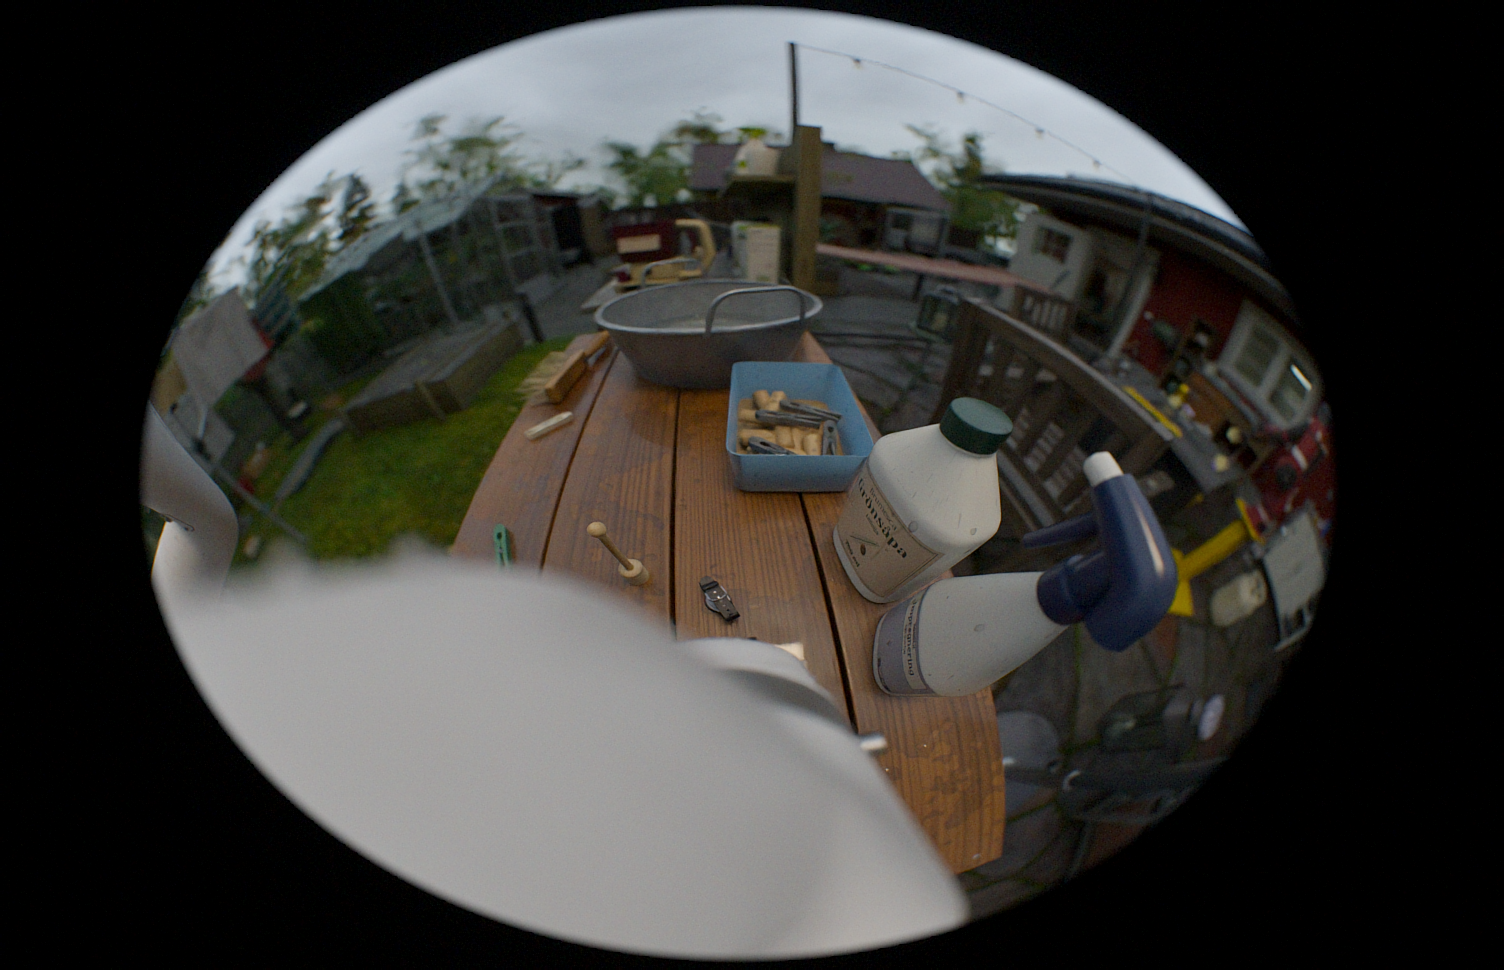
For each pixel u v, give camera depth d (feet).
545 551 1.042
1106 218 4.508
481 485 1.232
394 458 5.098
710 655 0.358
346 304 5.674
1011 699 2.297
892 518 0.661
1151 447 1.083
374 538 3.742
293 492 4.459
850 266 16.742
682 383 1.642
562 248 19.213
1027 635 0.343
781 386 1.488
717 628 0.860
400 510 4.085
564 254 16.550
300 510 3.994
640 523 1.105
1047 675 2.391
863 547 0.818
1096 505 0.279
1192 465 1.892
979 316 2.236
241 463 4.800
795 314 1.845
